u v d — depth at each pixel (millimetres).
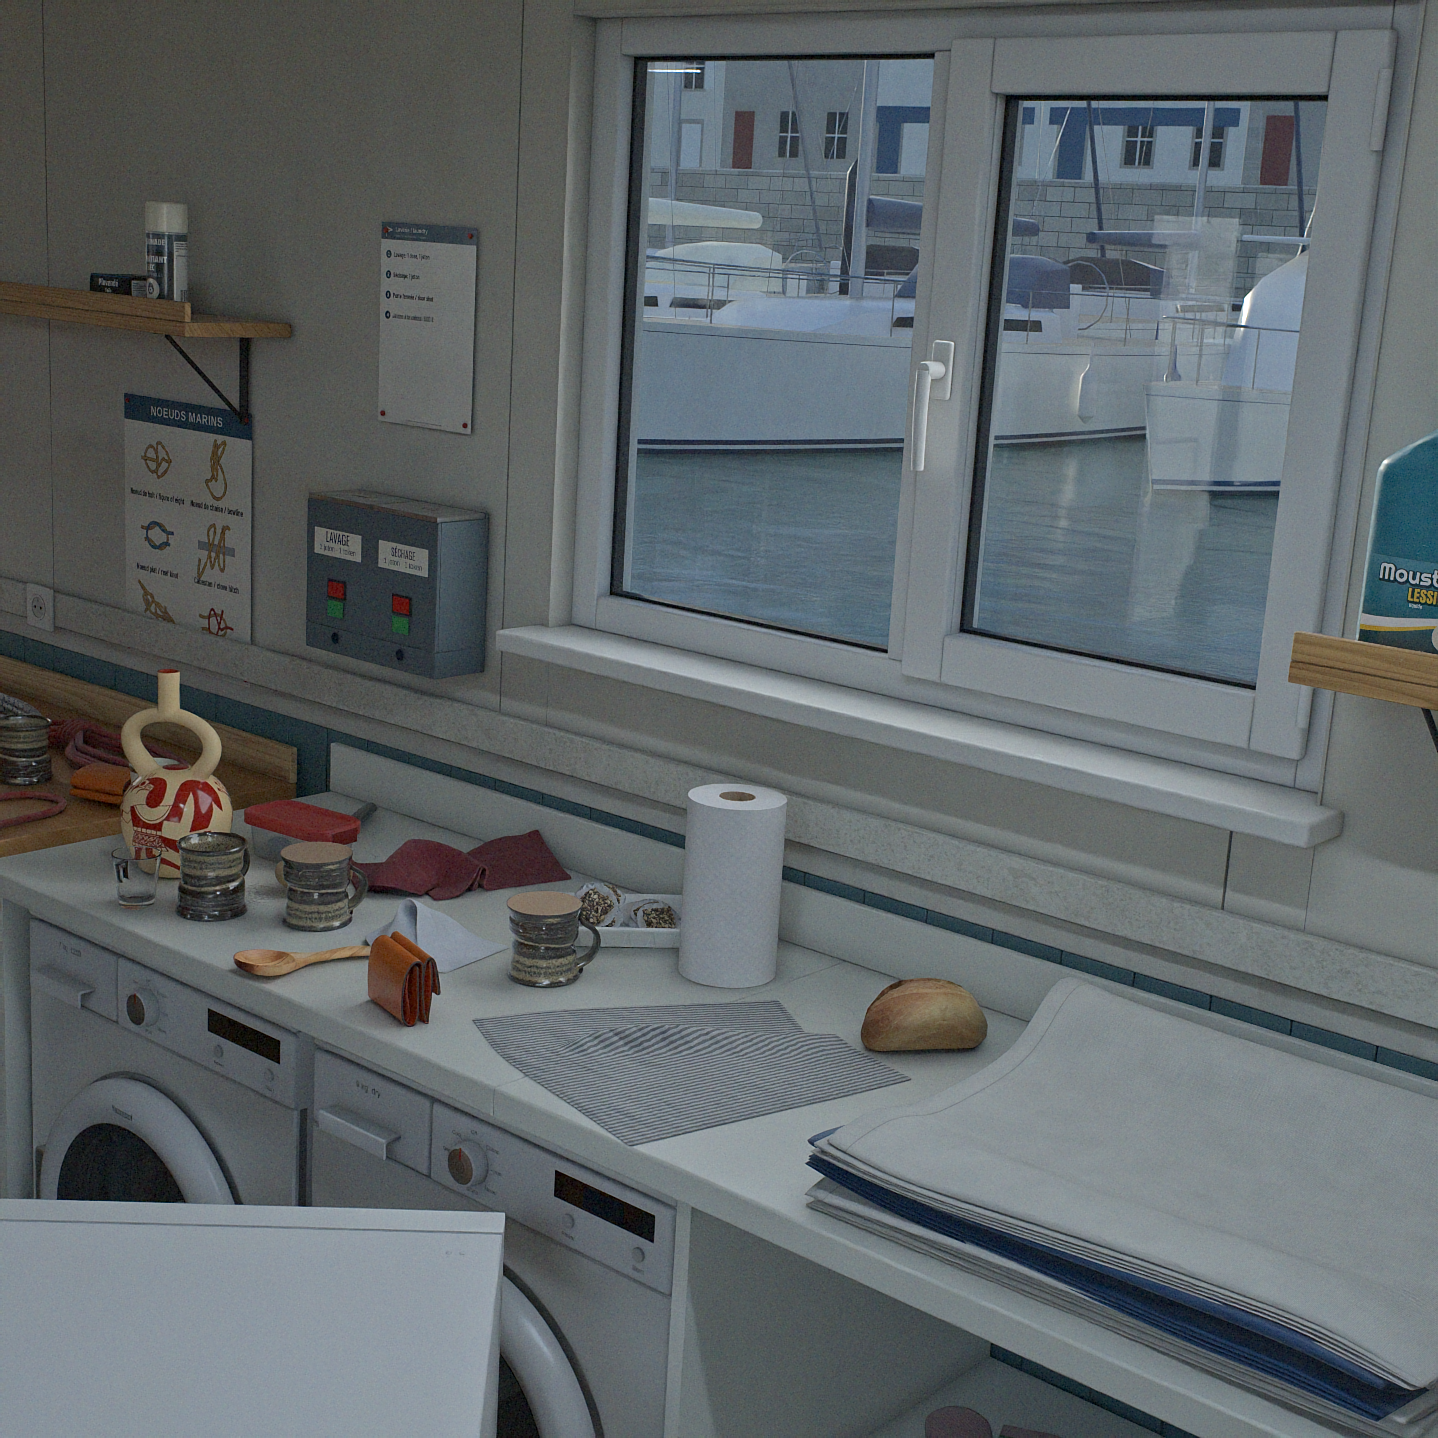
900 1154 2000
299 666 3436
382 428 3256
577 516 3062
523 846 3061
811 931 2774
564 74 2906
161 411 3618
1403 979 2257
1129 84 2370
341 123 3222
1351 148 2214
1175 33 2349
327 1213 2136
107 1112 2836
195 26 3421
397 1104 2486
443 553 3063
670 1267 2222
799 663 2825
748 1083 2330
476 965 2651
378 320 3228
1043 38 2434
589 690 3037
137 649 3735
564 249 2947
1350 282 2233
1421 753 2233
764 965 2636
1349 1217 1992
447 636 3100
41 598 3894
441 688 3249
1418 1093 2248
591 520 3044
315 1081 2586
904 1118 2076
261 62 3326
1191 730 2428
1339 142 2221
